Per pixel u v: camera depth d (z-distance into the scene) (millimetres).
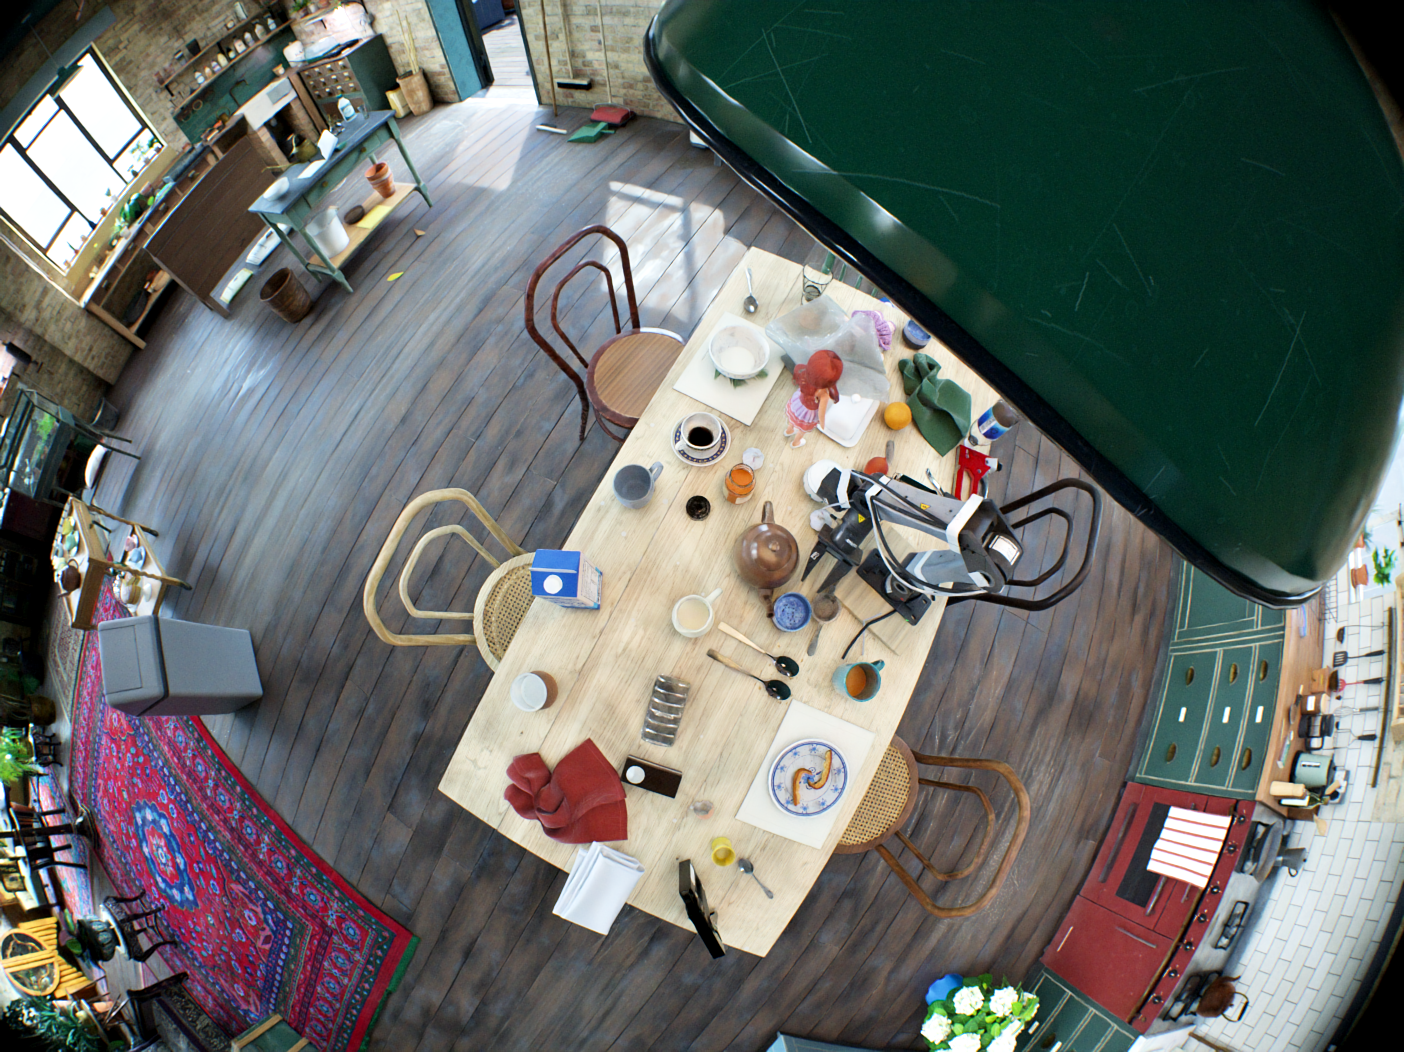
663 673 981
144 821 1372
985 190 57
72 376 1809
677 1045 1268
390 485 1912
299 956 1280
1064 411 68
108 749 1470
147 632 1077
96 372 2019
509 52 3181
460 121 2746
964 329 73
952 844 1494
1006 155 52
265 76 2071
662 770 891
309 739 1618
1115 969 810
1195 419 51
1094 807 1472
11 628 1341
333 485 1921
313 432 2000
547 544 1836
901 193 66
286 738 1612
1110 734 1561
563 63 2311
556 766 898
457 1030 1249
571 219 2308
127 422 2141
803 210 81
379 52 2246
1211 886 651
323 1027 1140
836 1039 1247
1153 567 1761
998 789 1544
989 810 866
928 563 788
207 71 1420
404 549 1837
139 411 2155
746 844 883
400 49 2295
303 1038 1068
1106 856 1288
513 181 2440
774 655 987
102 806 1332
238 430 2032
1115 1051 489
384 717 1657
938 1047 917
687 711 960
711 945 689
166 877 1282
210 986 1067
